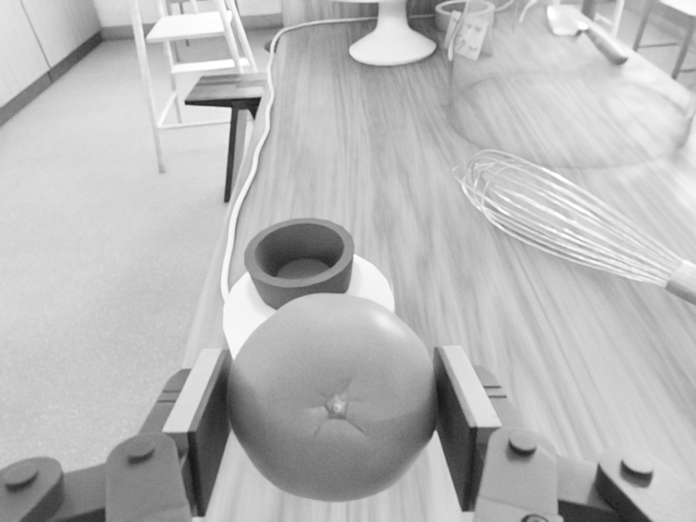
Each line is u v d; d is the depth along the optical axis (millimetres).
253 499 247
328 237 255
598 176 448
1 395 1446
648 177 441
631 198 418
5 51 3011
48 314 1694
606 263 360
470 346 311
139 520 72
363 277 254
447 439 121
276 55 773
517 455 92
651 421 264
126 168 2461
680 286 307
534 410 274
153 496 83
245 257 240
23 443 1319
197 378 118
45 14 3427
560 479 93
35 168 2531
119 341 1576
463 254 379
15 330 1647
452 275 361
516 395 282
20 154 2668
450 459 118
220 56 3710
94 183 2368
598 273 352
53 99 3269
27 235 2071
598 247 374
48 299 1753
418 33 739
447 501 240
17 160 2615
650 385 280
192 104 1880
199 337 333
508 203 426
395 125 556
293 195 460
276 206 448
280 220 430
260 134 563
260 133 565
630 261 346
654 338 305
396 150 512
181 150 2569
